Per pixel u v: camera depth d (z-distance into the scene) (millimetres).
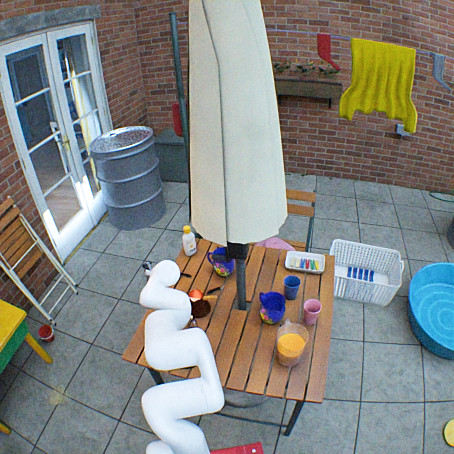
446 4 1953
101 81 2873
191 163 901
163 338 645
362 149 3355
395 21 2336
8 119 1871
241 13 621
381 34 2489
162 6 2916
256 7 636
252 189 861
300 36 2793
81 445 1410
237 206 886
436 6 2024
